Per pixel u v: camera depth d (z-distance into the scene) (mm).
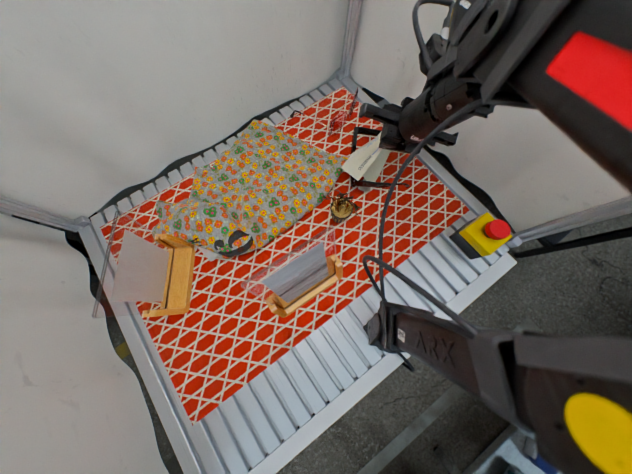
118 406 347
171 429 380
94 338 396
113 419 330
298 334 419
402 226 477
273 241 472
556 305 1198
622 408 67
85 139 382
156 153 491
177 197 506
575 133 101
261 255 464
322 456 1026
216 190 486
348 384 395
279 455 369
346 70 582
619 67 89
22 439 240
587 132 96
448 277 446
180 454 370
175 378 401
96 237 489
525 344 99
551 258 1271
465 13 200
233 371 403
